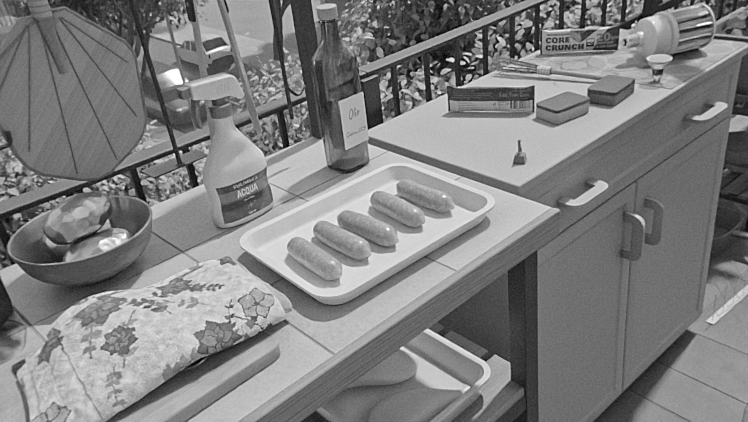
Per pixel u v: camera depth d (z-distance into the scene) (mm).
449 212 1103
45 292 1033
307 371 824
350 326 887
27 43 968
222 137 1086
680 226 1830
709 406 1893
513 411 1242
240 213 1133
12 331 960
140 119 1100
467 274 962
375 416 1181
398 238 1020
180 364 788
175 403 775
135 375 771
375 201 1113
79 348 795
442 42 1707
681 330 2044
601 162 1455
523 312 1170
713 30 1678
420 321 920
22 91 980
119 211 1117
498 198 1132
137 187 1303
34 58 978
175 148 1141
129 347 785
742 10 2578
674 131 1639
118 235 1024
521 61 1710
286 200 1203
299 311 926
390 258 1007
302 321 907
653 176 1628
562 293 1509
